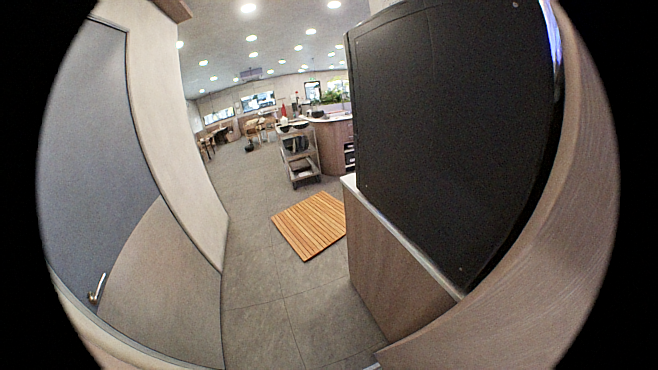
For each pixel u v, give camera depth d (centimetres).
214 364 44.4
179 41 119.5
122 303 17.3
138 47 33.8
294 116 576.5
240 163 395.9
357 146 53.2
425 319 34.7
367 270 74.5
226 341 69.5
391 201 43.6
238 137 729.6
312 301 103.8
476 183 19.0
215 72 356.9
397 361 31.0
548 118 5.9
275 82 771.4
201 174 148.2
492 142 14.8
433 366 14.3
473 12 7.8
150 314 29.6
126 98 39.2
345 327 83.8
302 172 253.4
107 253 21.0
